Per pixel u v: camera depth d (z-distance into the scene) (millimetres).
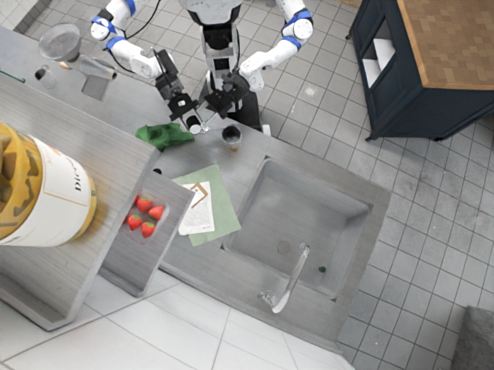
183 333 529
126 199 371
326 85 2331
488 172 2140
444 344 1815
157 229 657
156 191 680
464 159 2169
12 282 337
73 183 308
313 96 2304
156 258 641
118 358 330
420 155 2177
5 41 1415
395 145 2198
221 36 1234
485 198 2084
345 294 1084
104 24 906
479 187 2108
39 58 1380
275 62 1041
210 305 862
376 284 1935
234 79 1025
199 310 748
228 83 959
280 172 1309
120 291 578
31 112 406
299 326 1056
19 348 255
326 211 1422
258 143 1242
